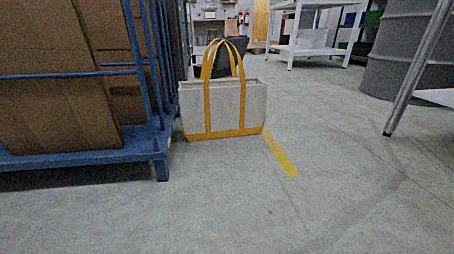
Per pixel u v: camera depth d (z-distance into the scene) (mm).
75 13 443
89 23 601
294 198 626
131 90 729
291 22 5679
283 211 583
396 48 1313
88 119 582
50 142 611
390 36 1341
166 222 556
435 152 837
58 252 486
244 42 2033
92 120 586
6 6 420
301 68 2568
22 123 567
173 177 724
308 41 2560
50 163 605
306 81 1956
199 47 5675
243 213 579
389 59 1351
